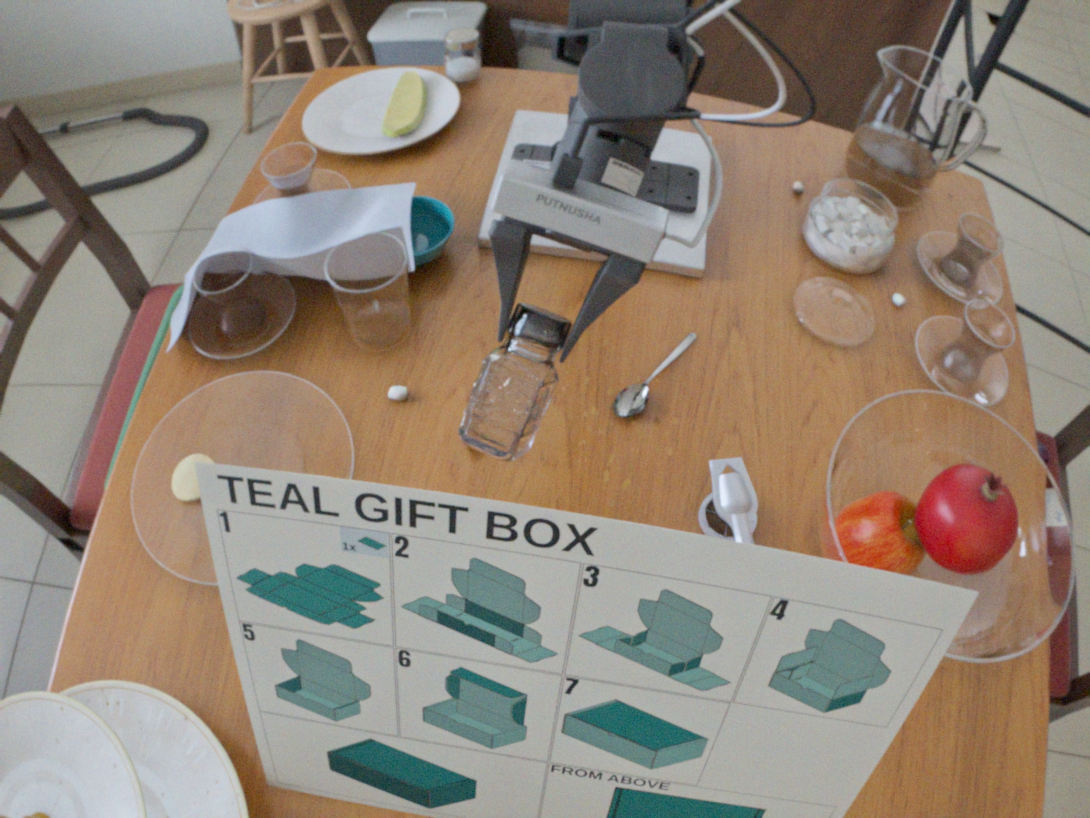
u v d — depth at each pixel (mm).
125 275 1057
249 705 574
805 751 535
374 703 554
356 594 483
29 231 1713
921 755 688
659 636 477
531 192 397
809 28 1489
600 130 445
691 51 421
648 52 365
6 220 1731
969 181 869
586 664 501
